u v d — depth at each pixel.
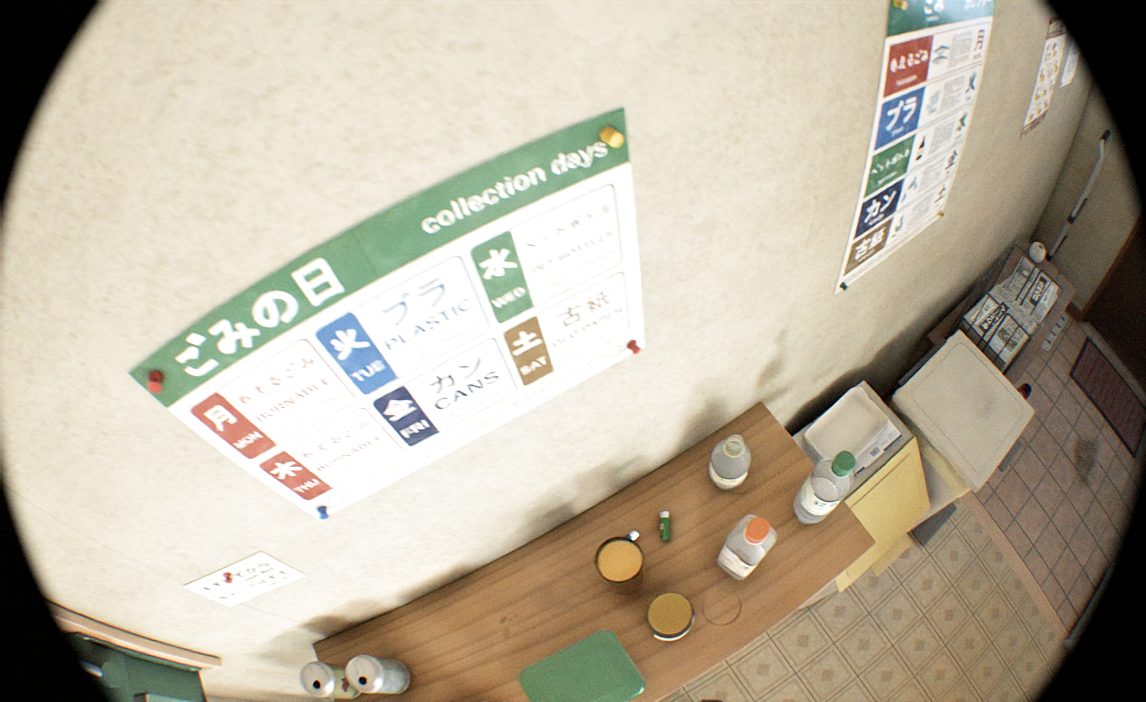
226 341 0.319
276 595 0.595
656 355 0.627
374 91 0.264
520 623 0.773
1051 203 1.593
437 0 0.242
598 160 0.382
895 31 0.419
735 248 0.555
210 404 0.344
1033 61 0.644
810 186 0.545
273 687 0.890
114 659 0.429
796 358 0.891
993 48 0.537
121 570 0.397
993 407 1.026
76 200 0.189
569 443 0.673
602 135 0.364
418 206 0.335
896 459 1.059
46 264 0.194
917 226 0.801
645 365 0.631
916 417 1.072
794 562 0.754
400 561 0.687
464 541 0.736
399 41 0.250
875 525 1.052
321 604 0.676
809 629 1.326
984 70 0.568
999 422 0.999
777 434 0.893
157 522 0.388
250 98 0.225
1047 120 0.922
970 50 0.509
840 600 1.356
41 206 0.172
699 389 0.759
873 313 0.976
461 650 0.754
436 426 0.509
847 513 0.781
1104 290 1.467
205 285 0.284
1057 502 1.280
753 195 0.506
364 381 0.419
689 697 1.279
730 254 0.558
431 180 0.328
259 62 0.214
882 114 0.514
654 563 0.801
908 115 0.543
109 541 0.361
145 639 0.503
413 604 0.812
